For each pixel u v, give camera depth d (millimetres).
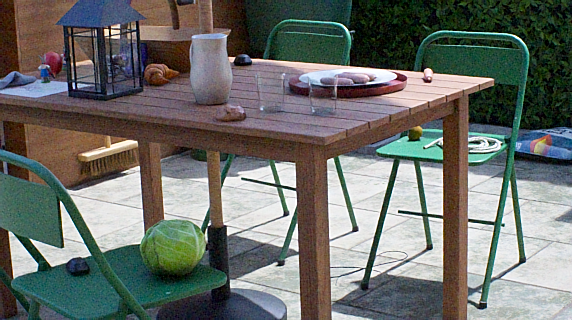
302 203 2608
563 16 5547
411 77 3182
